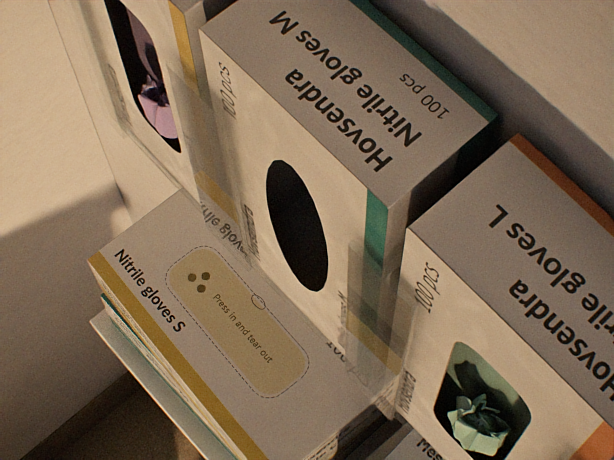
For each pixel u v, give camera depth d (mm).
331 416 782
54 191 1289
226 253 842
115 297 832
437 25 458
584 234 424
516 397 525
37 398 1680
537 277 417
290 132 468
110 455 1918
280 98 457
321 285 677
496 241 424
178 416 924
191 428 919
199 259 841
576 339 405
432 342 499
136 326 836
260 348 807
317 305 629
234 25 475
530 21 398
